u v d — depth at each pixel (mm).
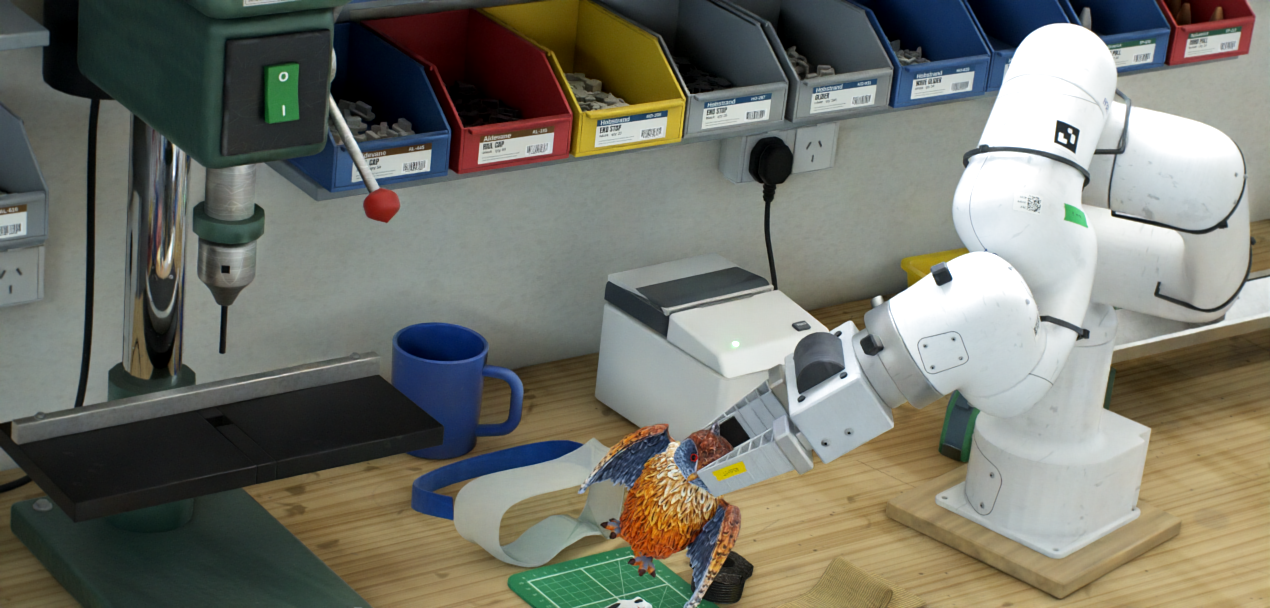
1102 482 2445
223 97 2011
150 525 2288
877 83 2561
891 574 2408
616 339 2602
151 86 2078
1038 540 2444
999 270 2014
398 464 2499
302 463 2153
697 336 2511
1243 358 2882
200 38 2004
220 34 1995
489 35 2462
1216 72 3099
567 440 2484
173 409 2189
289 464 2147
